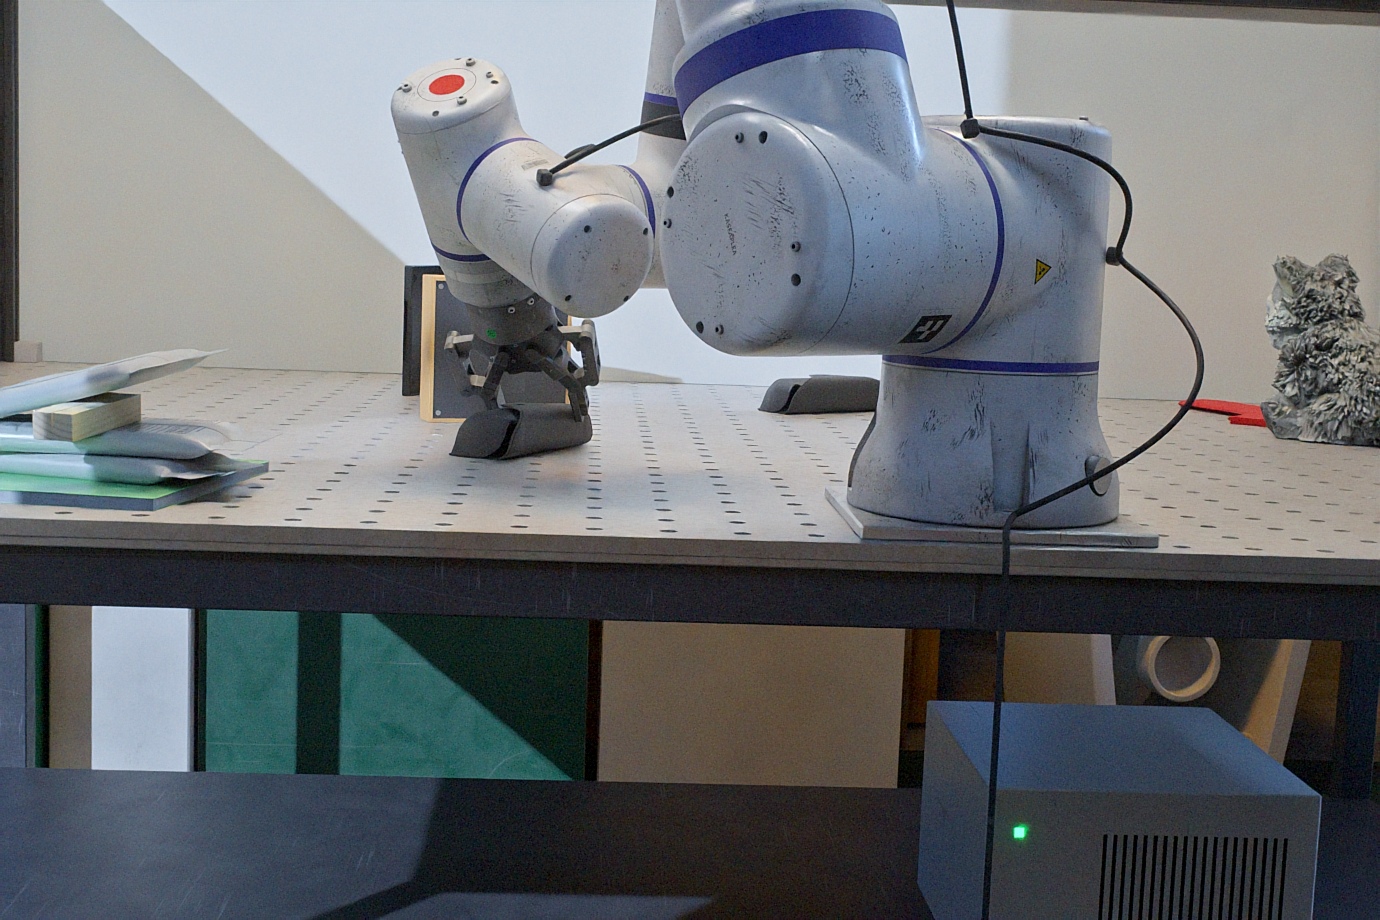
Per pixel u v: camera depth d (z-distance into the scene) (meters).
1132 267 1.357
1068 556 1.301
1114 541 1.314
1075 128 1.315
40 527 1.264
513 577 1.295
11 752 2.543
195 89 2.501
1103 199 1.346
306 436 1.792
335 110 2.513
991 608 1.314
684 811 2.465
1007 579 1.271
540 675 3.048
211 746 3.037
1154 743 2.043
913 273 1.223
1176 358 2.608
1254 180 2.583
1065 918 1.872
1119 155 2.571
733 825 2.415
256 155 2.515
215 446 1.385
